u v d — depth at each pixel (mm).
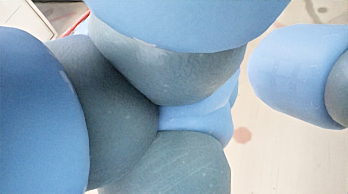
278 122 130
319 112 57
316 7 162
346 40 54
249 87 144
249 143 128
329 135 121
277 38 67
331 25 62
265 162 121
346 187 109
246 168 122
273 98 68
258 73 69
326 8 159
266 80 67
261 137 128
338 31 56
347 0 159
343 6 157
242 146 128
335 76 52
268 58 66
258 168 121
